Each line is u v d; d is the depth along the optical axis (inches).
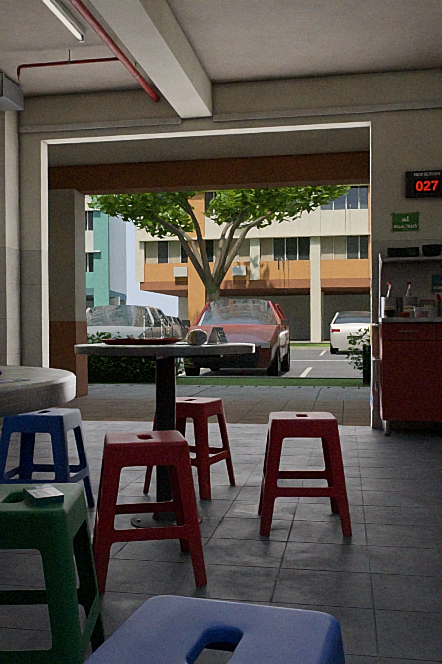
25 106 239.20
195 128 228.59
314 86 221.52
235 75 219.48
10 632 73.45
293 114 221.63
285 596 82.91
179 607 35.64
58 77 220.36
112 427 225.30
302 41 193.65
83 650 55.53
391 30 186.76
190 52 195.00
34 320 239.39
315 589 85.06
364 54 203.12
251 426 225.85
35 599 65.86
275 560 95.75
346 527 106.44
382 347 202.63
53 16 177.27
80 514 60.91
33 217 239.08
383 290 218.33
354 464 162.39
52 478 148.99
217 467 159.78
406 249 208.50
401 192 217.05
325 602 81.03
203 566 86.95
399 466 159.78
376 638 71.65
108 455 86.19
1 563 95.10
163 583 87.34
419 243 216.23
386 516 117.68
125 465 86.14
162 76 190.56
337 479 107.20
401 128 216.85
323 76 220.77
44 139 238.07
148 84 217.88
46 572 53.99
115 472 85.83
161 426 114.08
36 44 194.67
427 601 81.14
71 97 236.18
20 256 240.08
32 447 126.68
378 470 155.46
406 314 200.91
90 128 234.22
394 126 217.22
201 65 209.95
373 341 219.04
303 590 84.76
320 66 212.29
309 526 112.01
